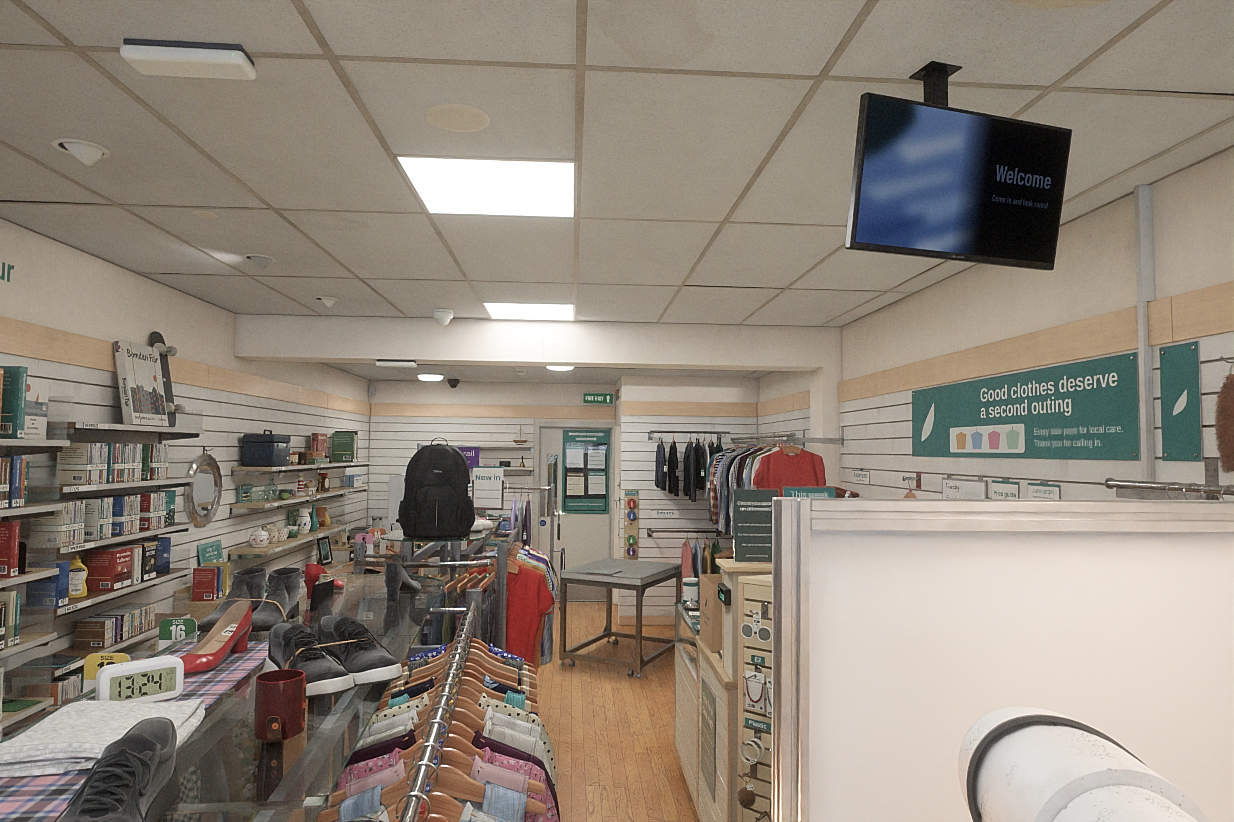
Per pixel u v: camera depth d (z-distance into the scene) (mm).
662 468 7318
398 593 2336
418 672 2287
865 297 4502
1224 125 2103
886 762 1019
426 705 1930
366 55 1788
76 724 1176
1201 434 2322
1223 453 2107
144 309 4169
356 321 5355
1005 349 3386
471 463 6732
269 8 1601
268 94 1992
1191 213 2398
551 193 2740
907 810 1017
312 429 6869
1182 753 1039
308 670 1410
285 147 2345
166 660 1382
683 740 4019
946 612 1034
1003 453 3401
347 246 3502
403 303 4886
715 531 7558
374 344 5354
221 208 2946
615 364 5538
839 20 1621
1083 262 2913
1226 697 1046
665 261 3716
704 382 7965
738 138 2241
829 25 1640
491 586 3917
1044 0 1526
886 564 1034
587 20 1635
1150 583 1050
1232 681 1048
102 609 3797
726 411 7933
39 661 3244
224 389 5088
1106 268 2785
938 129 1676
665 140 2261
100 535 3517
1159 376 2500
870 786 1017
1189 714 1043
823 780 1014
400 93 1991
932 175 1688
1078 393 2898
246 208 2944
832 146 2292
